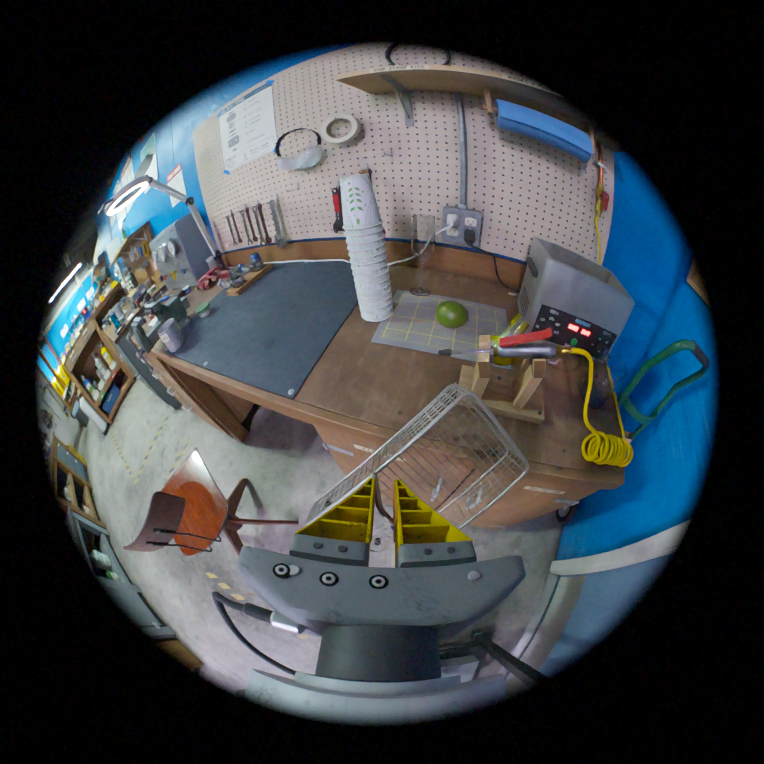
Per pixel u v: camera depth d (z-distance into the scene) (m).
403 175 0.493
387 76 0.133
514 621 0.587
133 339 0.755
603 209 0.277
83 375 1.005
